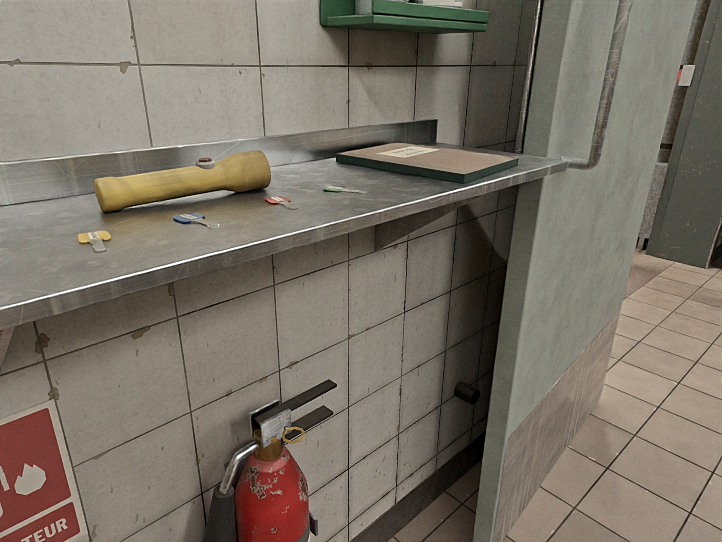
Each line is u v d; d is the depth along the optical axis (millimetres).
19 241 405
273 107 684
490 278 1234
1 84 481
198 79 604
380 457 1121
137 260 371
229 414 785
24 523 614
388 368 1045
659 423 1668
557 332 1142
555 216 930
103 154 545
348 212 493
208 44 600
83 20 510
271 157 690
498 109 1051
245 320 754
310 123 733
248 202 523
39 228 436
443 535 1265
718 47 2612
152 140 587
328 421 958
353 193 564
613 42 779
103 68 533
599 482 1432
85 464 646
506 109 1071
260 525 728
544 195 860
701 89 2704
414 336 1078
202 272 385
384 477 1157
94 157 540
